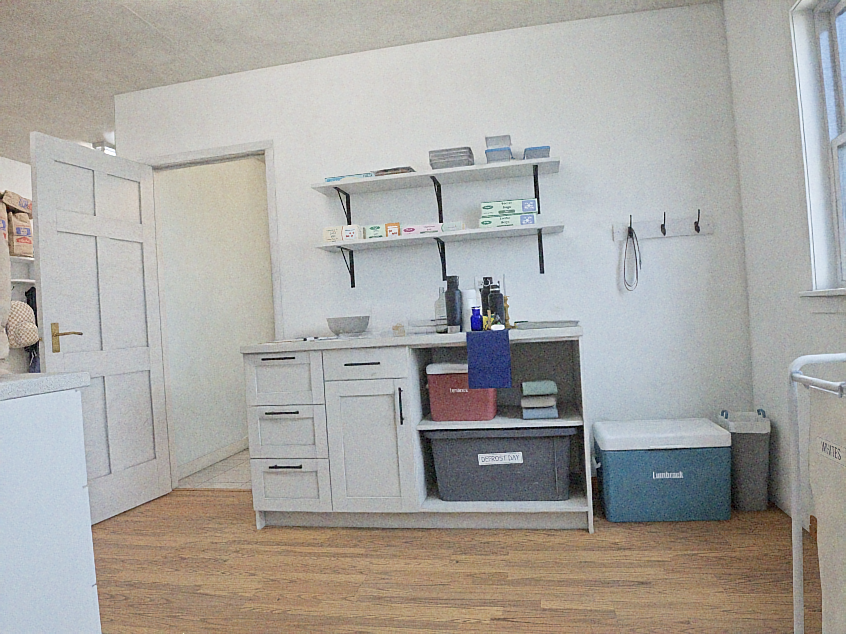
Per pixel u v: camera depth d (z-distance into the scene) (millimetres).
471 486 2650
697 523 2488
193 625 1872
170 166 3538
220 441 4340
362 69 3245
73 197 2955
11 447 1129
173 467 3584
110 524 2943
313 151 3306
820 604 1727
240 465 4130
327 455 2682
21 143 4272
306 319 3324
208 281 4319
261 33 2954
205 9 2680
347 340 2631
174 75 3361
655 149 2945
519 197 3083
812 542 2182
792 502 1346
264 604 2004
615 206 2987
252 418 2754
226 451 4397
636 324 2973
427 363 3006
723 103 2876
